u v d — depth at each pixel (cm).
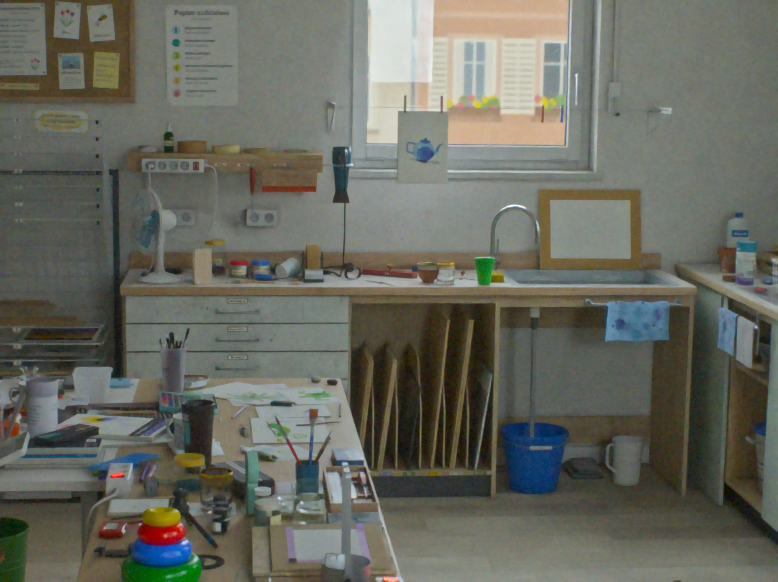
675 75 679.4
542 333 690.9
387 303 680.1
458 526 603.4
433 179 646.2
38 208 662.7
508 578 543.1
